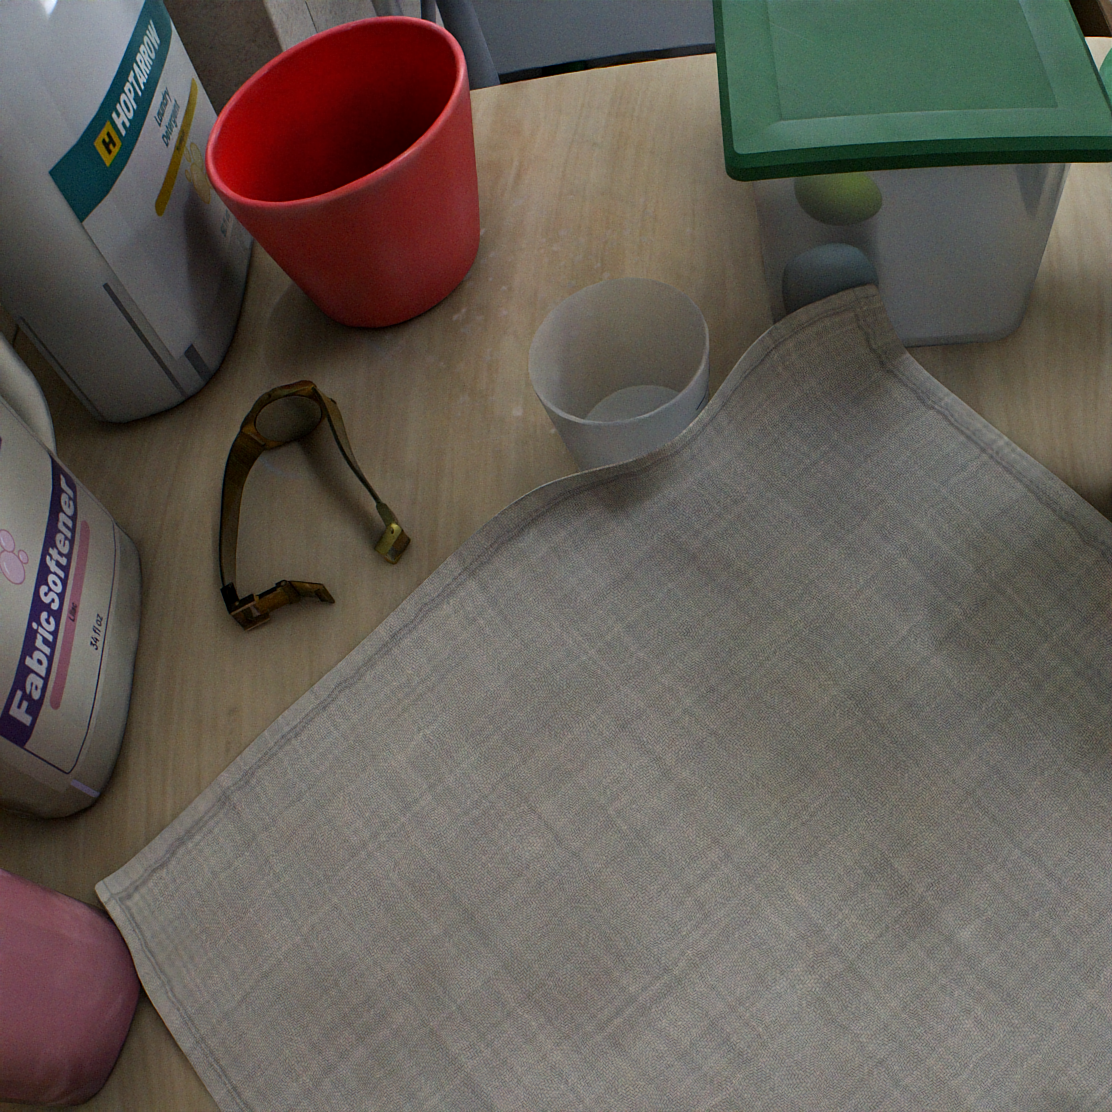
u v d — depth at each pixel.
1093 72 0.334
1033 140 0.323
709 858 0.374
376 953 0.358
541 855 0.372
